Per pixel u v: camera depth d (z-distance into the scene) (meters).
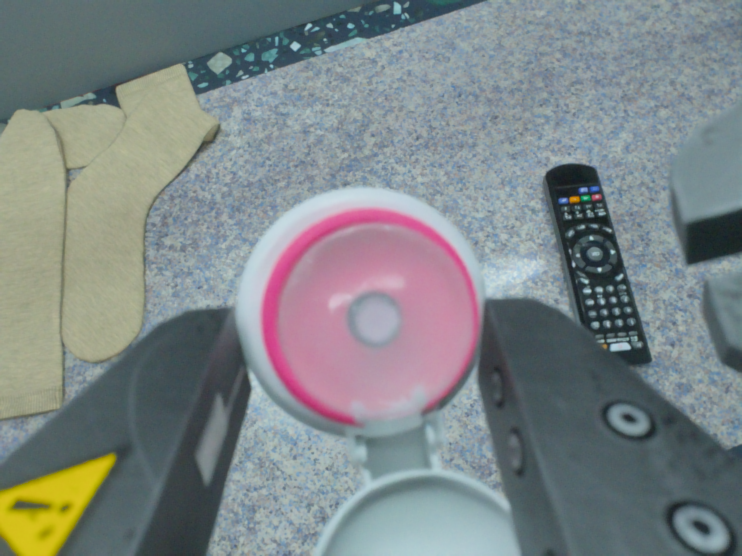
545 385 0.086
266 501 0.421
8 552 0.065
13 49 0.511
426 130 0.544
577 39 0.577
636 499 0.067
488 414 0.108
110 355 0.467
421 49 0.583
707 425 0.425
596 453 0.074
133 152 0.539
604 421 0.078
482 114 0.547
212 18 0.558
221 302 0.486
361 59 0.583
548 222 0.498
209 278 0.495
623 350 0.430
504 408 0.093
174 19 0.544
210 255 0.504
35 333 0.475
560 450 0.074
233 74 0.586
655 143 0.524
